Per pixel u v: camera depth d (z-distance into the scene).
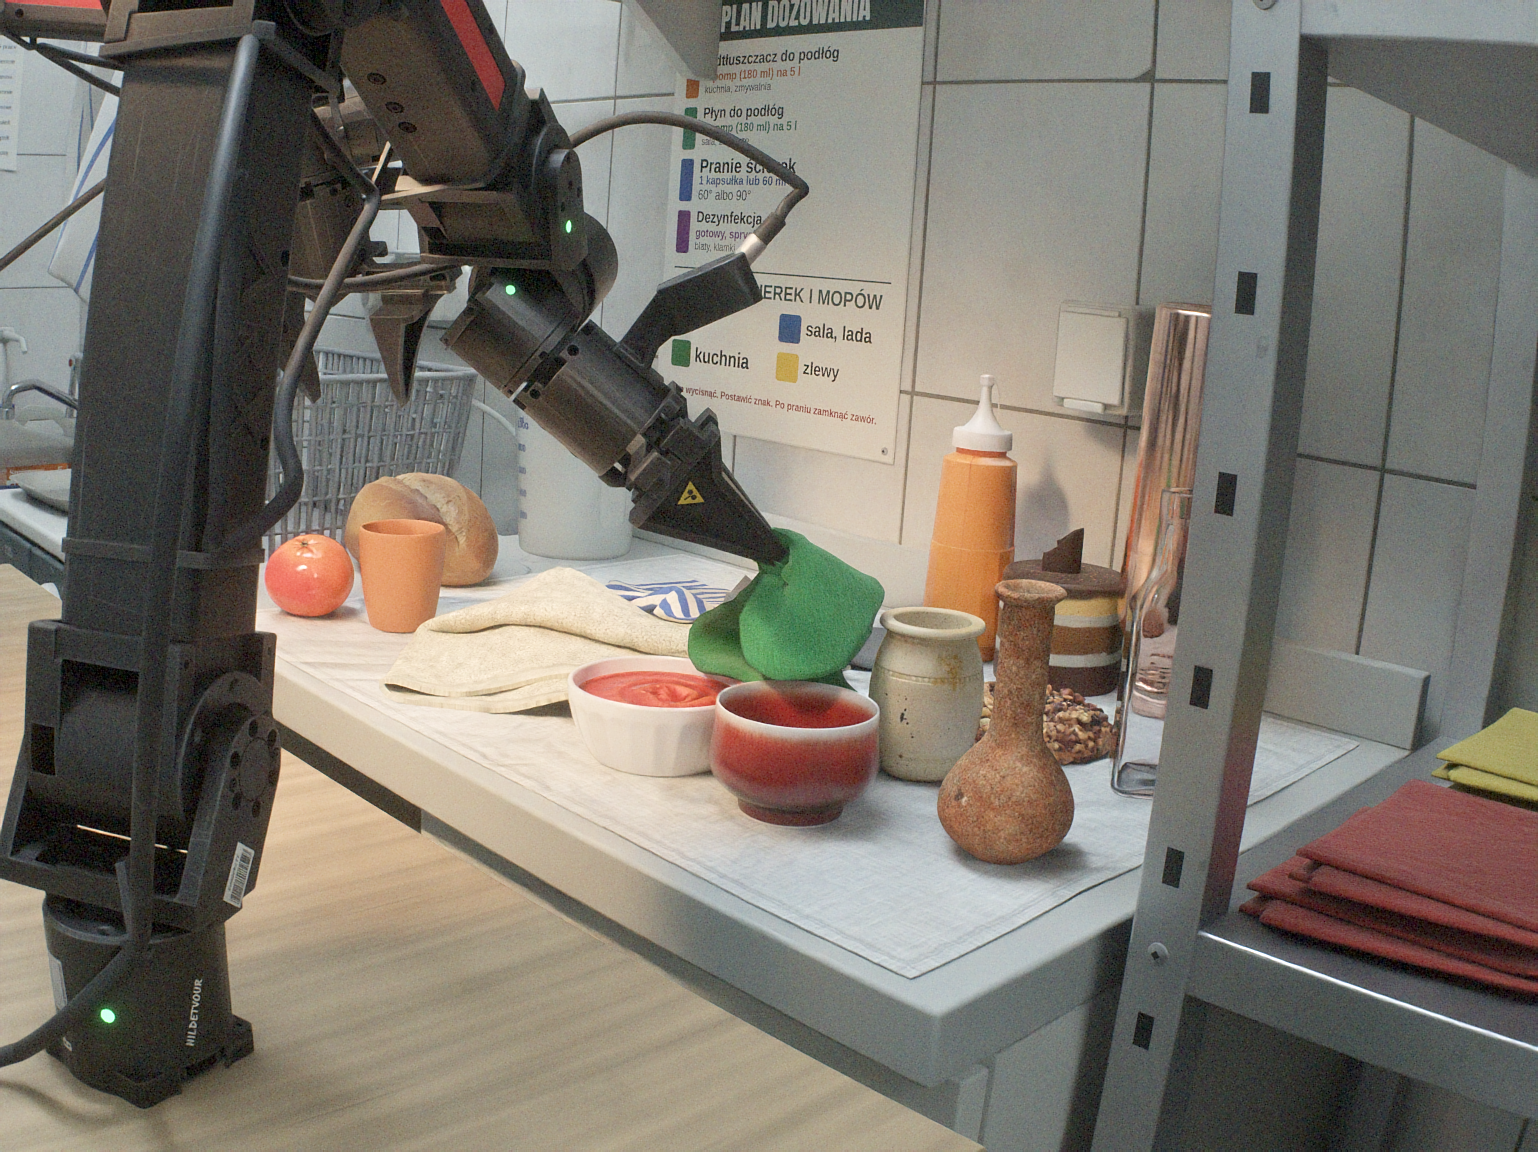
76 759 0.420
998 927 0.602
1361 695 0.891
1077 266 1.050
